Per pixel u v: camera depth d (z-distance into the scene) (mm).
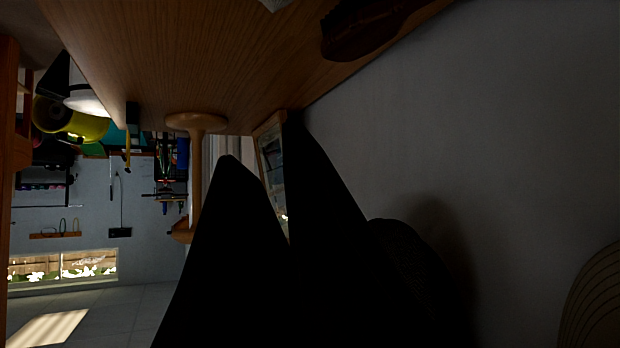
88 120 2633
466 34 337
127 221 5763
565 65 252
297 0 320
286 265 73
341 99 581
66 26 352
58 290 5285
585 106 240
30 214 5222
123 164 5813
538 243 270
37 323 3903
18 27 1759
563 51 253
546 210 264
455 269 348
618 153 222
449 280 297
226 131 894
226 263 57
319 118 666
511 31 292
